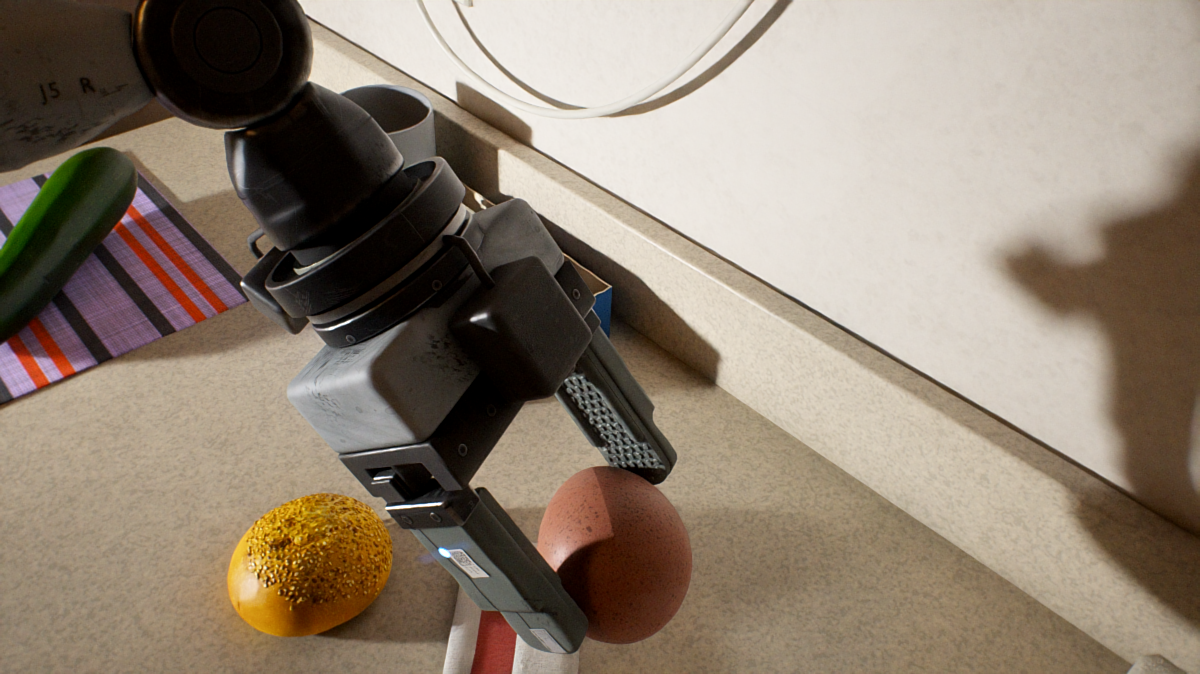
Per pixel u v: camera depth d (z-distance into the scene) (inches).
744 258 21.84
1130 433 16.81
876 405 19.73
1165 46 13.76
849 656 17.85
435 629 17.91
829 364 20.19
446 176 11.91
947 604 18.81
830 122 18.51
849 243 19.47
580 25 22.39
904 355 19.71
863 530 20.10
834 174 18.98
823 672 17.58
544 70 24.06
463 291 12.14
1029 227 16.49
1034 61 15.19
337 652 17.47
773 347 21.20
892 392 19.26
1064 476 17.51
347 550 17.62
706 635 18.06
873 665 17.73
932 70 16.51
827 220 19.62
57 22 9.87
